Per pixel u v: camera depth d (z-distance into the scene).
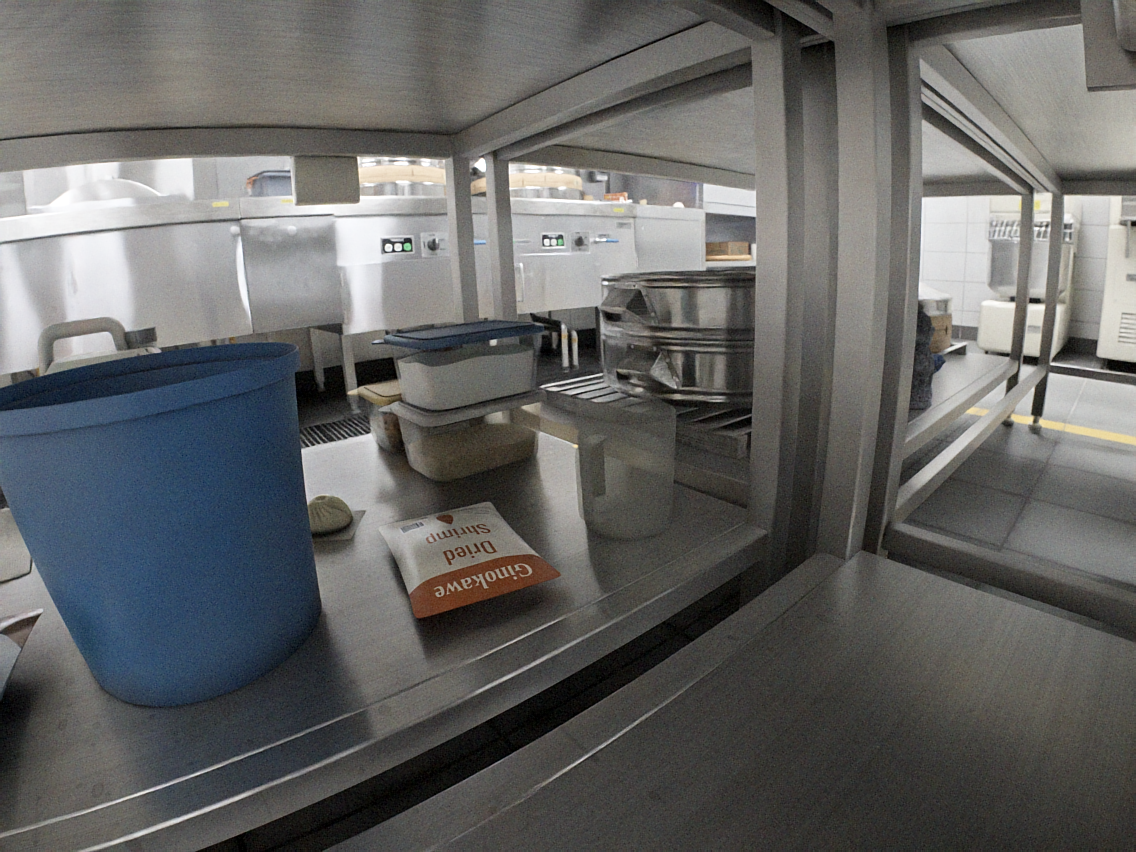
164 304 1.412
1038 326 2.375
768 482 0.589
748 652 0.406
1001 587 0.484
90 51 0.411
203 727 0.328
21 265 1.144
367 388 0.944
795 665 0.386
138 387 0.473
